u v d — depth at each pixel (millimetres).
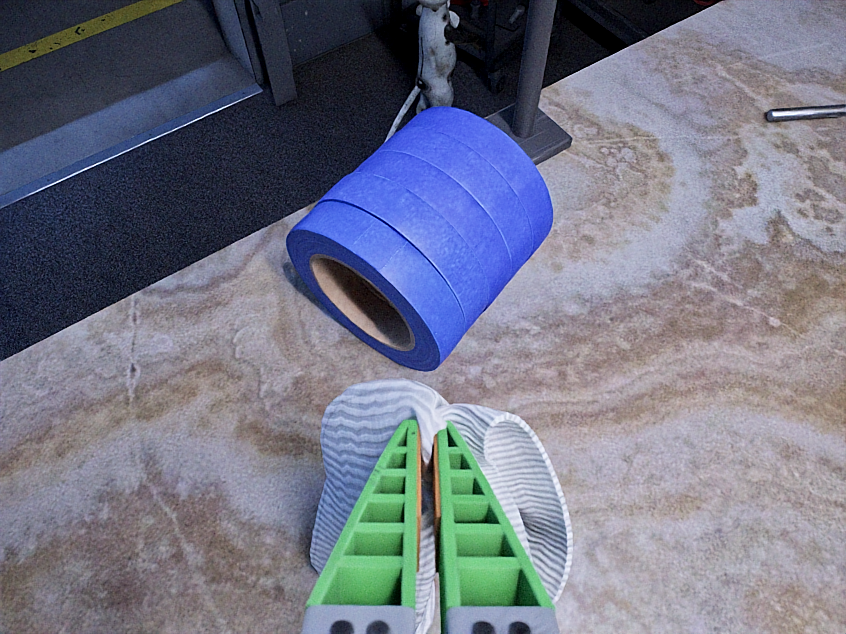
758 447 407
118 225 1586
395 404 210
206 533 380
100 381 431
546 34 451
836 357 440
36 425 415
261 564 371
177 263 1526
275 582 366
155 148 1722
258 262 482
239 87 1847
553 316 458
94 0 2069
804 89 582
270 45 1651
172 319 456
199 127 1762
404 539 145
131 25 1999
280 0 1711
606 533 380
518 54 1921
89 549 375
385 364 438
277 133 1749
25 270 1516
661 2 1745
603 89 581
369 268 341
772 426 415
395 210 348
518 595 140
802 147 544
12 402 423
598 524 383
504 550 148
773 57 605
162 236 1568
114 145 1724
